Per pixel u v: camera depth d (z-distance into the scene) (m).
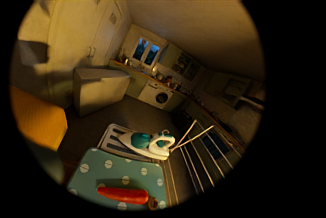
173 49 1.935
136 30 2.077
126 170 0.162
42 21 0.249
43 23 0.262
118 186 0.111
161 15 1.099
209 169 0.633
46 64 0.413
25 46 0.213
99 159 0.163
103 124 1.015
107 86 1.123
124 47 2.264
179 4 0.683
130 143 0.240
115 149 0.228
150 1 0.862
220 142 0.709
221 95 1.400
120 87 1.499
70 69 0.741
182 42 1.676
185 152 1.024
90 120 0.956
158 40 2.144
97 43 1.045
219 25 0.583
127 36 2.151
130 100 2.037
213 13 0.506
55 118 0.096
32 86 0.335
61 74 0.629
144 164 0.199
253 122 0.530
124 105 1.715
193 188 0.418
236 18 0.348
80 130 0.743
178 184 0.485
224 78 1.314
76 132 0.691
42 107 0.084
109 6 0.793
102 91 1.077
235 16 0.342
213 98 1.649
